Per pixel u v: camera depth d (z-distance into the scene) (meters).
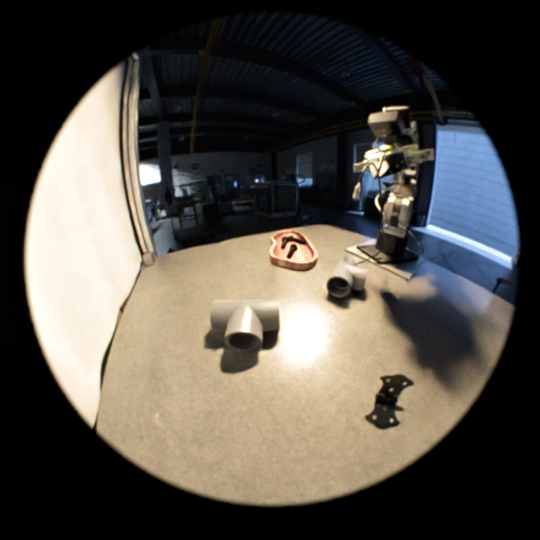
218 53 1.707
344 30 1.042
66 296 0.100
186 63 1.980
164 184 5.763
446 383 0.091
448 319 0.181
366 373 0.146
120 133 0.256
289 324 0.235
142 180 7.793
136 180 0.343
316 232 0.686
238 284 0.339
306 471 0.059
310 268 0.393
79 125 0.093
